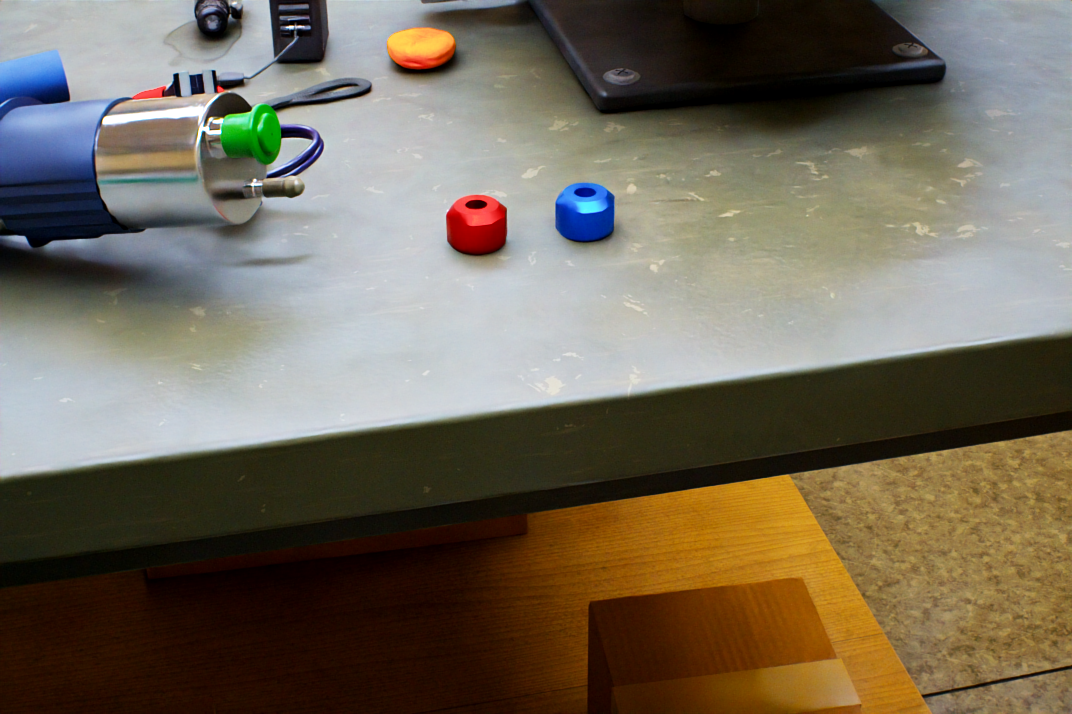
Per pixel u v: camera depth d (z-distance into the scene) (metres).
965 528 1.818
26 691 1.328
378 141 0.727
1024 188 0.679
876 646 1.367
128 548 0.539
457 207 0.632
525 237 0.645
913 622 1.683
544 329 0.584
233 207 0.586
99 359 0.570
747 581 1.444
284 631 1.393
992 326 0.582
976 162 0.702
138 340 0.581
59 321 0.594
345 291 0.610
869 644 1.369
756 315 0.591
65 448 0.523
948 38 0.832
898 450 0.652
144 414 0.540
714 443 0.570
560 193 0.645
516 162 0.706
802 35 0.803
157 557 0.598
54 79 0.741
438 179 0.692
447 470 0.550
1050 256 0.628
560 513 1.533
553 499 0.625
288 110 0.759
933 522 1.828
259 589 1.442
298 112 0.756
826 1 0.846
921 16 0.860
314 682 1.338
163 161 0.569
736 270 0.620
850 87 0.771
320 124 0.744
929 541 1.799
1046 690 1.590
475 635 1.387
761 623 1.177
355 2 0.887
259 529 0.546
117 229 0.597
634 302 0.600
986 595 1.717
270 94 0.776
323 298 0.606
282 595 1.434
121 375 0.561
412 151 0.717
